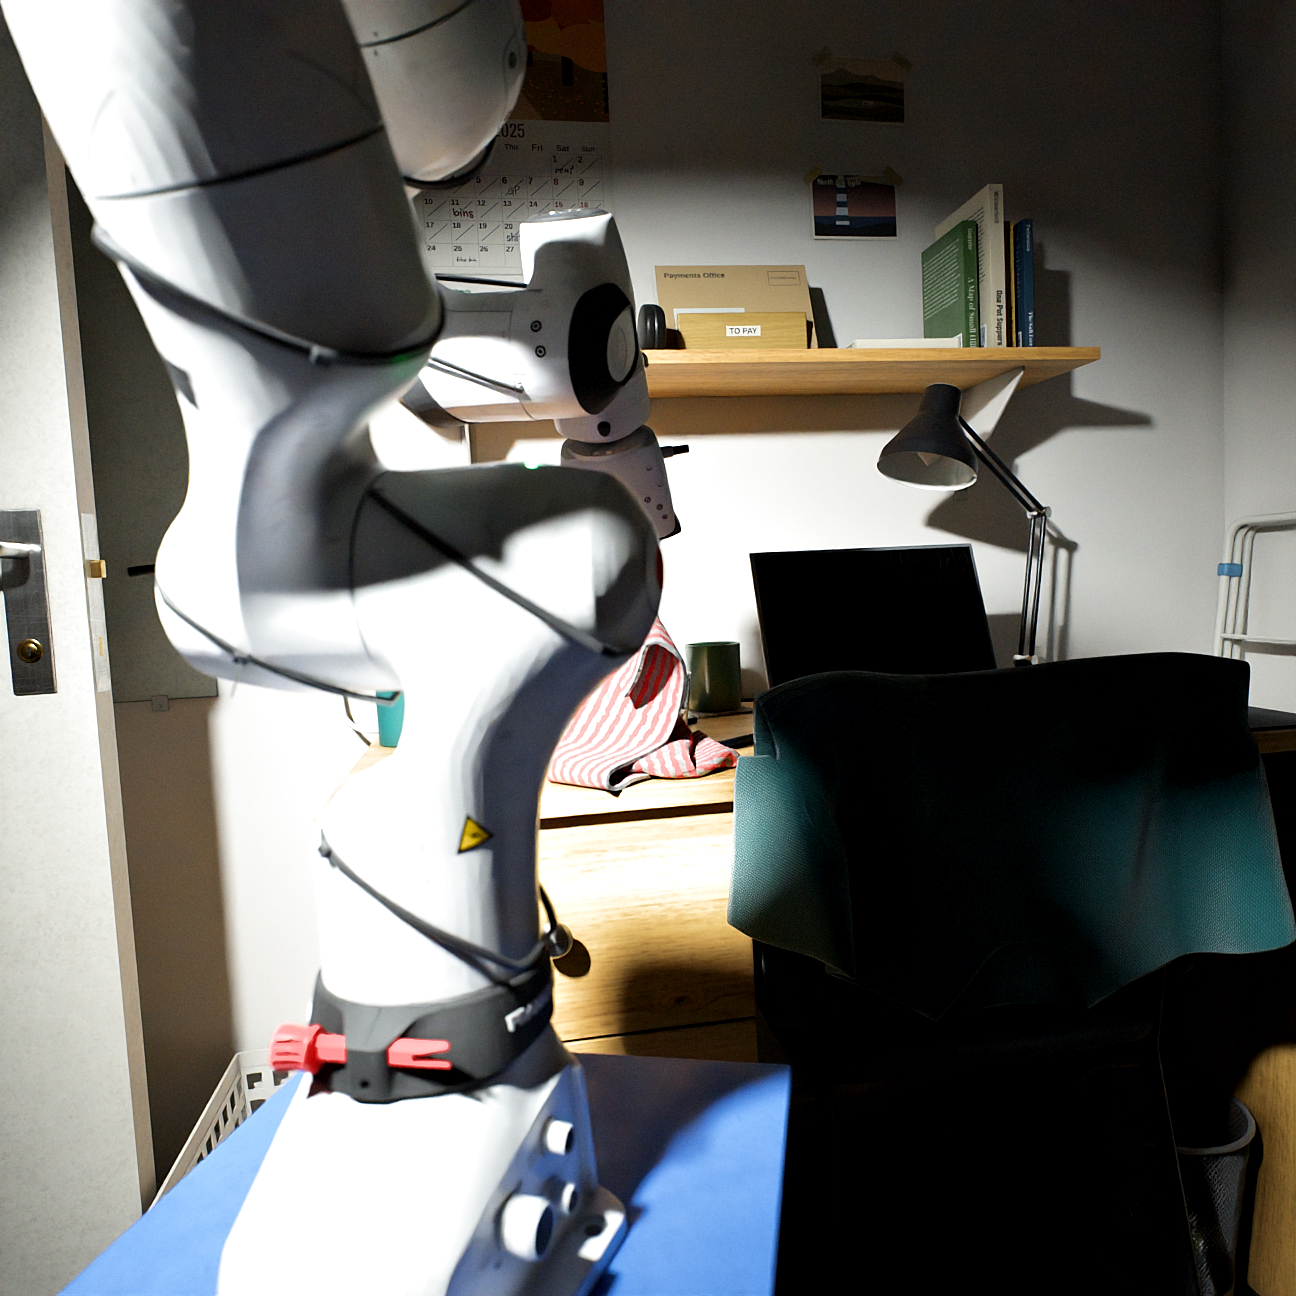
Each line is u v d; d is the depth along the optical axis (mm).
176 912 1341
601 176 1379
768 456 1450
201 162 289
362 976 416
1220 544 1594
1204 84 1537
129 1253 460
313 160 302
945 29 1457
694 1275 426
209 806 1340
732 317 1292
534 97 1356
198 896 1345
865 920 853
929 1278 1195
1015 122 1485
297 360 329
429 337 365
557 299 648
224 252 305
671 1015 897
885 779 830
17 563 952
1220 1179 1177
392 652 407
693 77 1395
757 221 1424
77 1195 1004
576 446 822
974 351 1261
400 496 409
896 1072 917
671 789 868
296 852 1365
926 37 1452
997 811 865
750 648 1463
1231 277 1547
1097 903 874
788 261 1436
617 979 885
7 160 933
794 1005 906
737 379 1308
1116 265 1530
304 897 1371
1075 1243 1243
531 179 1363
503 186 1356
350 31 314
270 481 366
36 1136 993
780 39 1414
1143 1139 1085
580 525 388
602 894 878
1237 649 1536
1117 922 876
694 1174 499
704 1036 904
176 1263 451
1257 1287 1143
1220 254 1561
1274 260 1462
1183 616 1590
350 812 417
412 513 401
